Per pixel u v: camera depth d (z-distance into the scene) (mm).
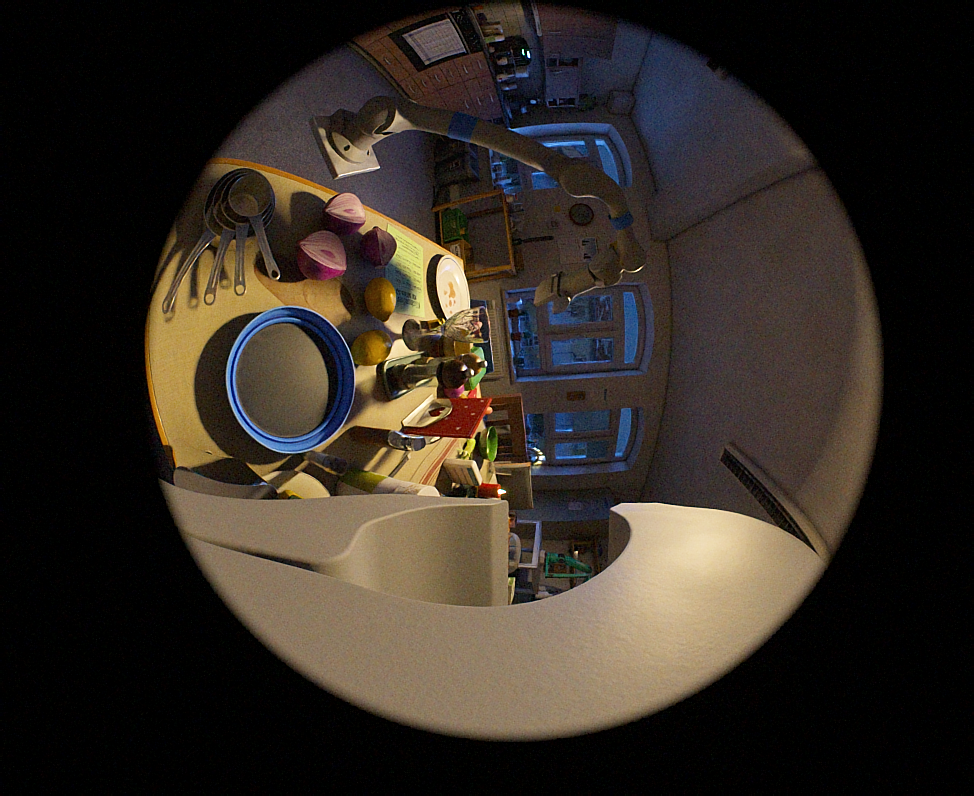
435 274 552
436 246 550
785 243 392
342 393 246
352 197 186
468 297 761
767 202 385
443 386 353
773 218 401
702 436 1433
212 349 68
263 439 117
